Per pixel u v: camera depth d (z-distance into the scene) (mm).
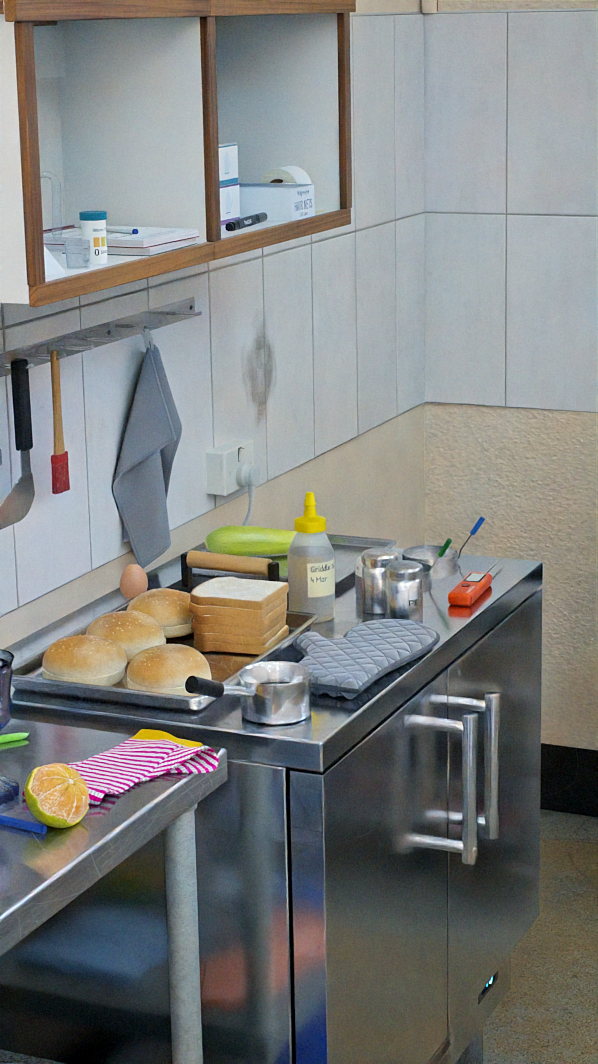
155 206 2968
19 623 3021
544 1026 3635
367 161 4078
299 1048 2639
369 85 4055
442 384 4471
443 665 2908
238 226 3091
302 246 3828
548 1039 3590
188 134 2920
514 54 4238
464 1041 3305
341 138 3349
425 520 4569
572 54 4189
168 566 3326
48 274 2579
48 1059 2808
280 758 2547
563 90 4214
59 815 2247
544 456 4421
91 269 2662
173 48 2899
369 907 2717
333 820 2574
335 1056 2648
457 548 4554
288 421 3831
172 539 3451
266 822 2577
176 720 2606
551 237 4295
